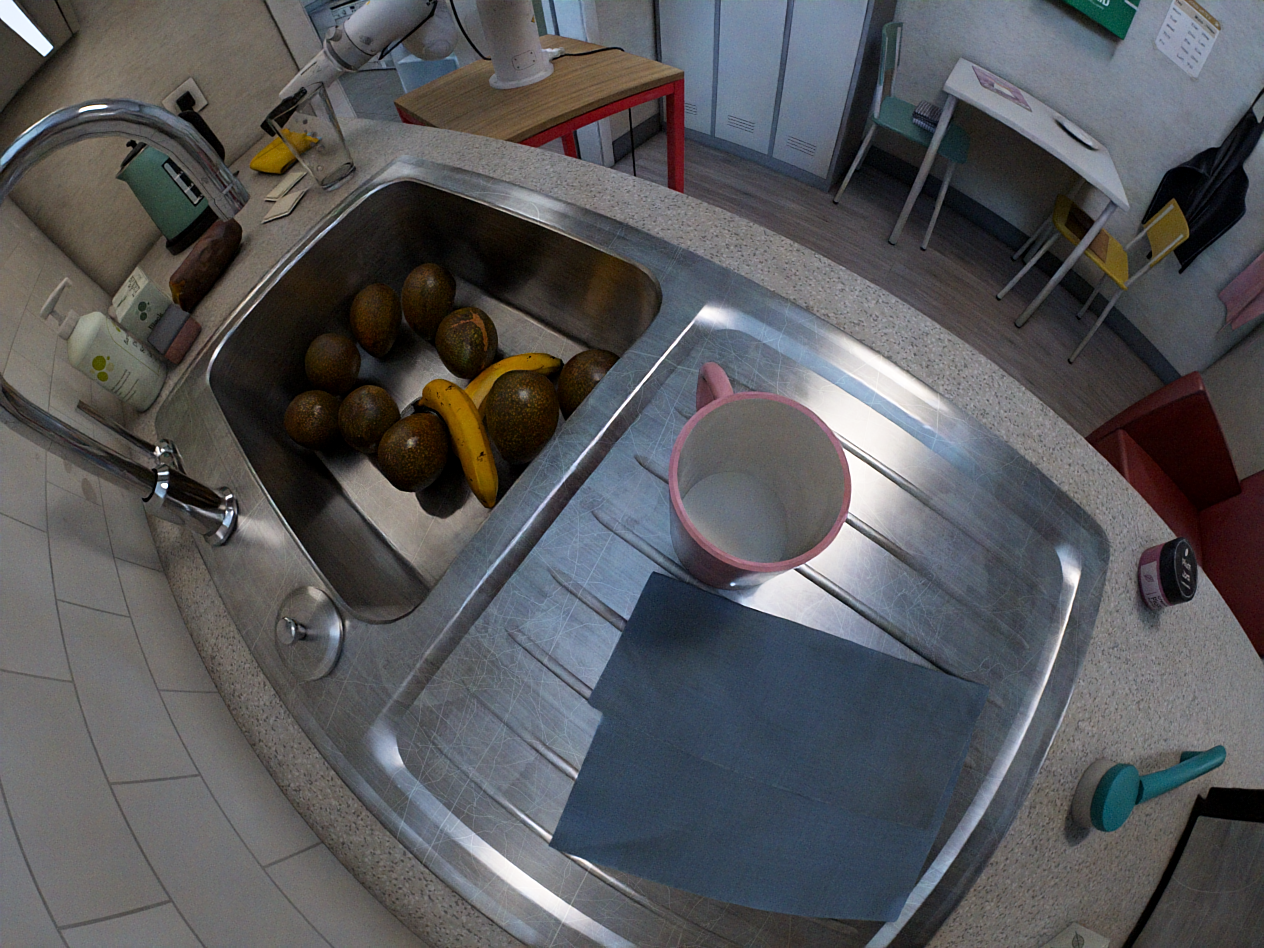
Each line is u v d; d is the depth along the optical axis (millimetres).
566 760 229
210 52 415
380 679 246
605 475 292
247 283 421
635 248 358
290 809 206
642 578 267
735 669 236
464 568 270
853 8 896
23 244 224
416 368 532
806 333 314
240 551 286
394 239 519
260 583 275
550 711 241
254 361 435
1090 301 1246
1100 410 1193
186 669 228
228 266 449
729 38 1272
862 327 316
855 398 299
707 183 1718
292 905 133
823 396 301
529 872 201
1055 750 184
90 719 110
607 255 365
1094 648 204
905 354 305
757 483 274
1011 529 252
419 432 418
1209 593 185
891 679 221
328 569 291
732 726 226
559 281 443
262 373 452
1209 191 476
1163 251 671
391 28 364
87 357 260
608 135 1657
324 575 278
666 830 206
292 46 559
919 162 1558
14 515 124
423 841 205
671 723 230
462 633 260
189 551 292
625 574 268
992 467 264
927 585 247
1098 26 460
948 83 858
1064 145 759
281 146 564
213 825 139
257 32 470
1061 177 1075
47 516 163
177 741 167
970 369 297
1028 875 148
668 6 1257
